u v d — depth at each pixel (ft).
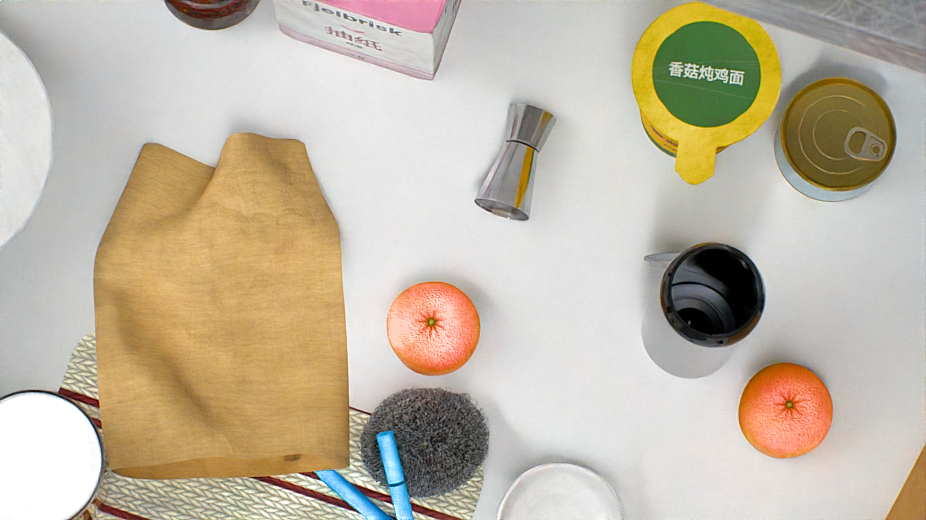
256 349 5.764
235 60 5.902
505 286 5.822
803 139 5.755
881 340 5.812
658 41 5.564
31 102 5.638
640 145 5.881
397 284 5.819
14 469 5.243
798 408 5.638
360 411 5.757
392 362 5.789
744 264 5.409
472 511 5.723
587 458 5.758
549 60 5.912
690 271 5.664
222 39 5.910
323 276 5.810
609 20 5.929
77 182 5.850
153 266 5.754
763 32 5.571
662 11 5.934
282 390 5.725
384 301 5.813
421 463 5.641
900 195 5.868
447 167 5.866
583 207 5.855
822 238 5.849
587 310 5.815
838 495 5.751
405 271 5.825
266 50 5.907
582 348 5.800
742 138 5.531
